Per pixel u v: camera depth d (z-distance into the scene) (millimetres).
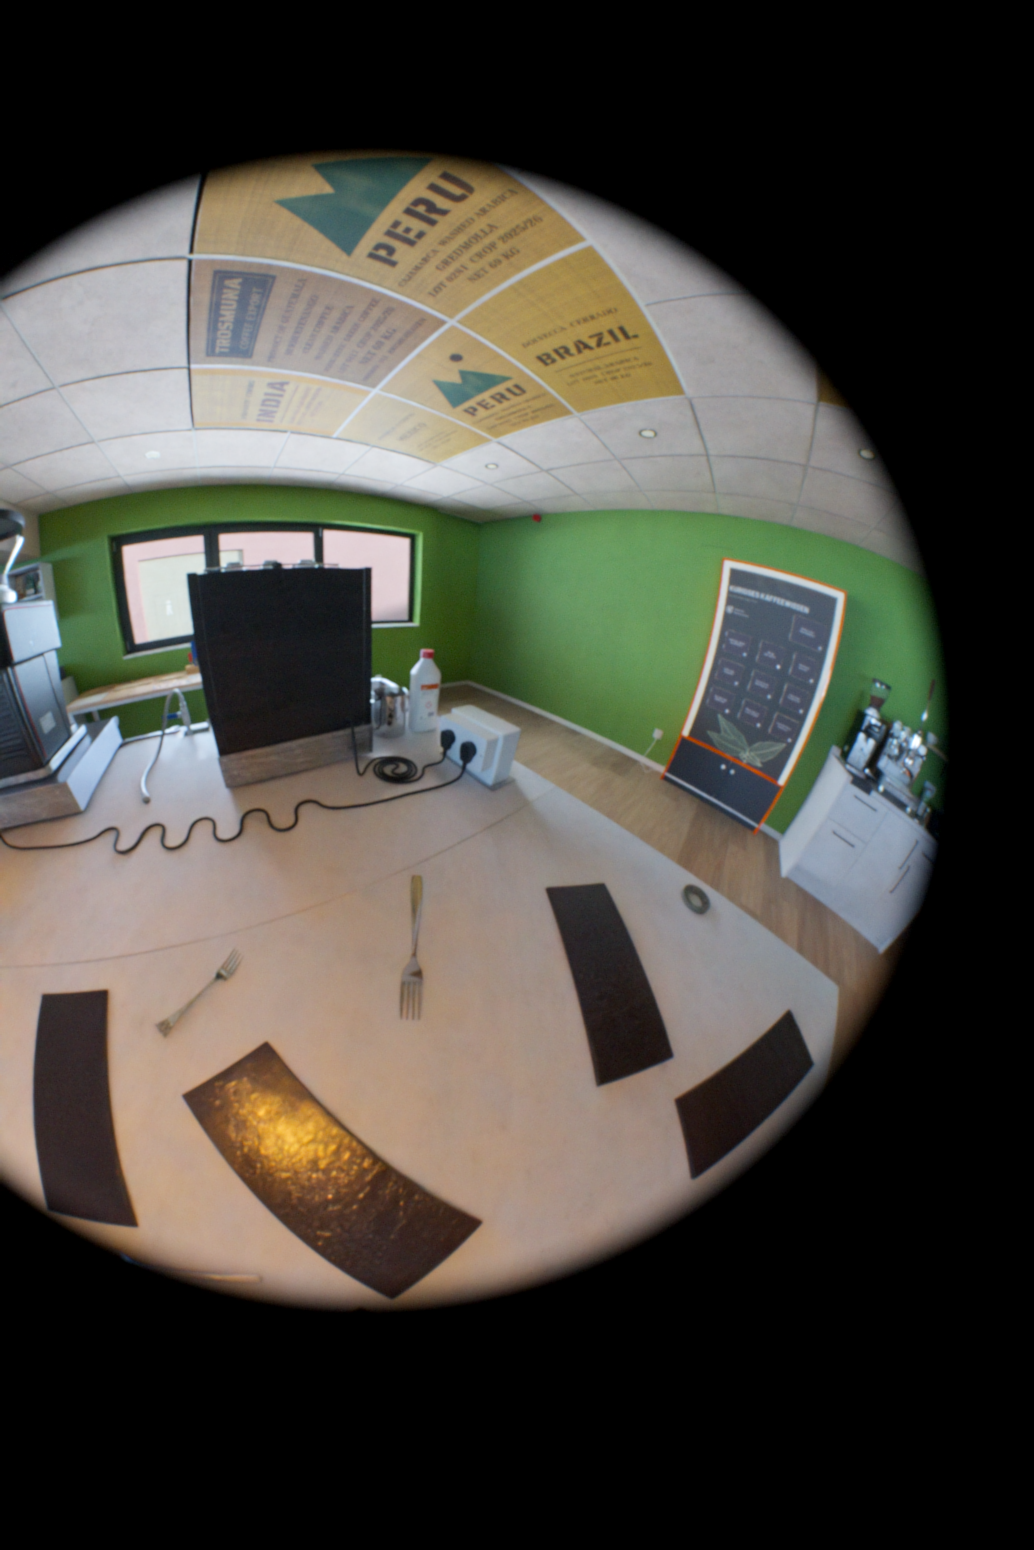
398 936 345
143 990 232
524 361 593
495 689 4059
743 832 1221
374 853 485
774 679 978
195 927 333
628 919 309
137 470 1341
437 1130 127
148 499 1772
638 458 986
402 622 3663
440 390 923
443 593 3688
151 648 2452
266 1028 226
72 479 1076
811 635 623
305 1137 118
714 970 178
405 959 314
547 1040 194
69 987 195
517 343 500
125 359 394
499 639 3785
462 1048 206
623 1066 131
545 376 647
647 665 2115
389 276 275
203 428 1109
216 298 278
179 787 636
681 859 1216
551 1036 197
